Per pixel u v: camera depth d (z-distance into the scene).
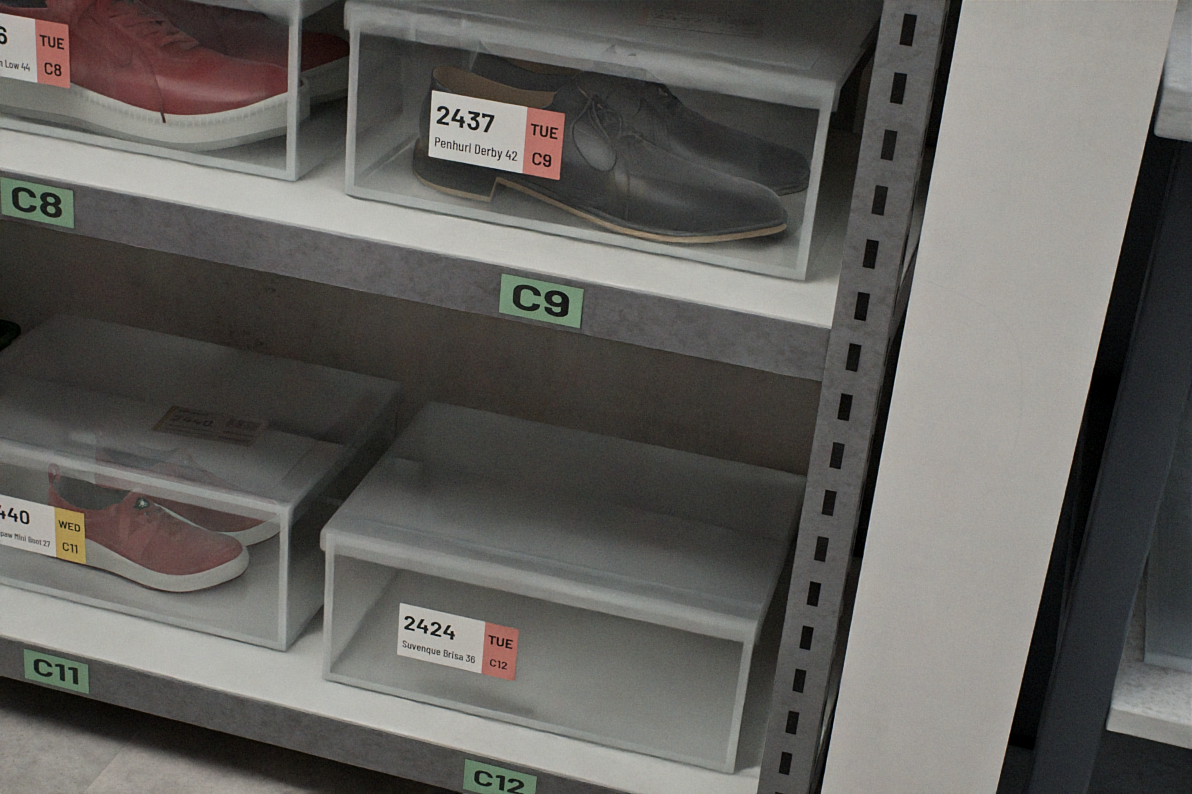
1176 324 1.021
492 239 1.374
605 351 1.861
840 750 1.136
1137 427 1.050
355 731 1.543
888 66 1.200
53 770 1.608
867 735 1.127
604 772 1.511
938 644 1.089
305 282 1.922
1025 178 0.965
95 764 1.620
